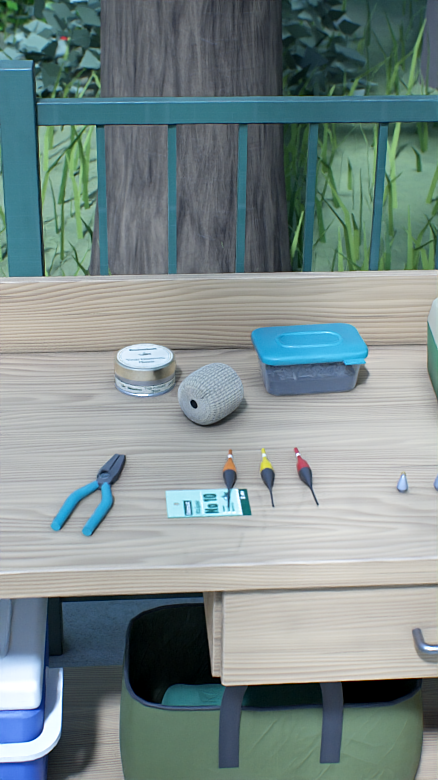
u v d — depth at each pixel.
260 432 1.830
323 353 1.894
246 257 3.756
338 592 1.597
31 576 1.534
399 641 1.638
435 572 1.576
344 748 1.921
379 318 2.061
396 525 1.627
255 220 3.739
